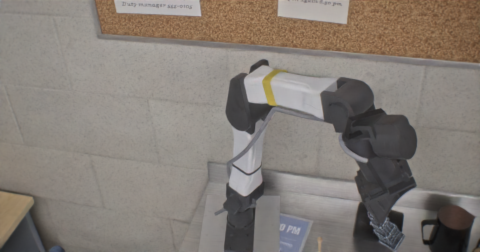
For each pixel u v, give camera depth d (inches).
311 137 53.90
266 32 47.81
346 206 55.77
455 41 43.84
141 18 50.21
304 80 38.76
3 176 70.43
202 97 54.42
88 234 73.01
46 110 61.13
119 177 64.58
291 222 54.40
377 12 44.14
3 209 66.41
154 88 55.29
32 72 58.28
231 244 51.60
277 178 57.38
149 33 50.96
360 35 45.71
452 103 47.74
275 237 52.51
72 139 62.82
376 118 36.04
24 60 57.56
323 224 54.00
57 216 72.45
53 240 76.09
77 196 68.78
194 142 58.23
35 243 72.00
